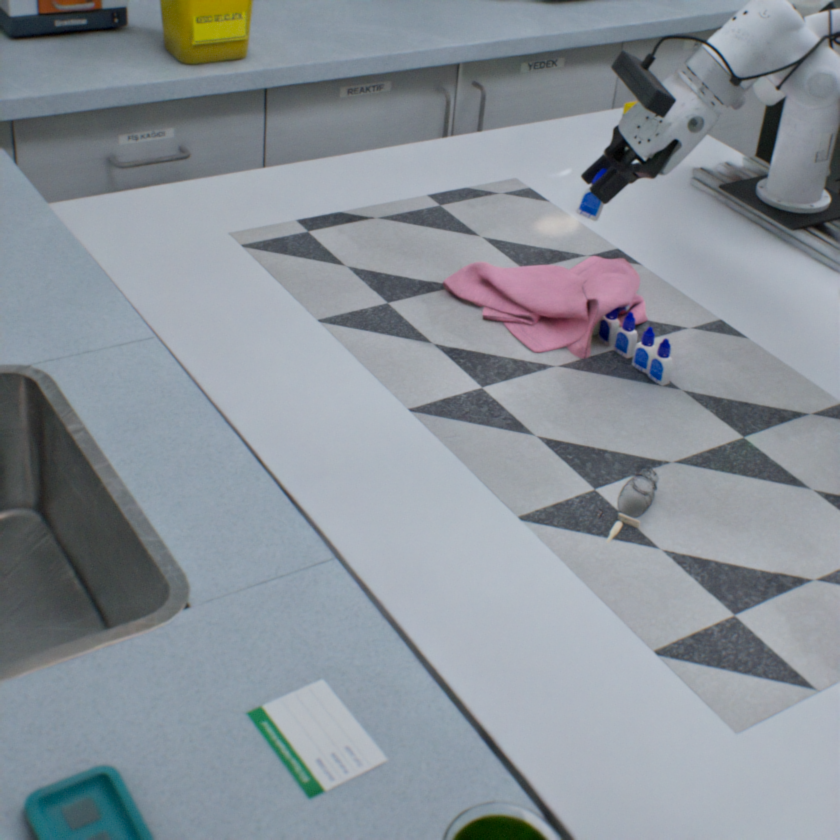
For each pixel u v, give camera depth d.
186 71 2.427
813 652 1.470
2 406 1.593
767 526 1.649
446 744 1.167
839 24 1.724
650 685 1.404
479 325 1.988
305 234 2.177
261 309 1.967
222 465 1.466
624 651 1.442
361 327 1.950
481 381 1.860
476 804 1.117
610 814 1.260
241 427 1.716
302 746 1.150
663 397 1.871
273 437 1.705
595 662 1.424
